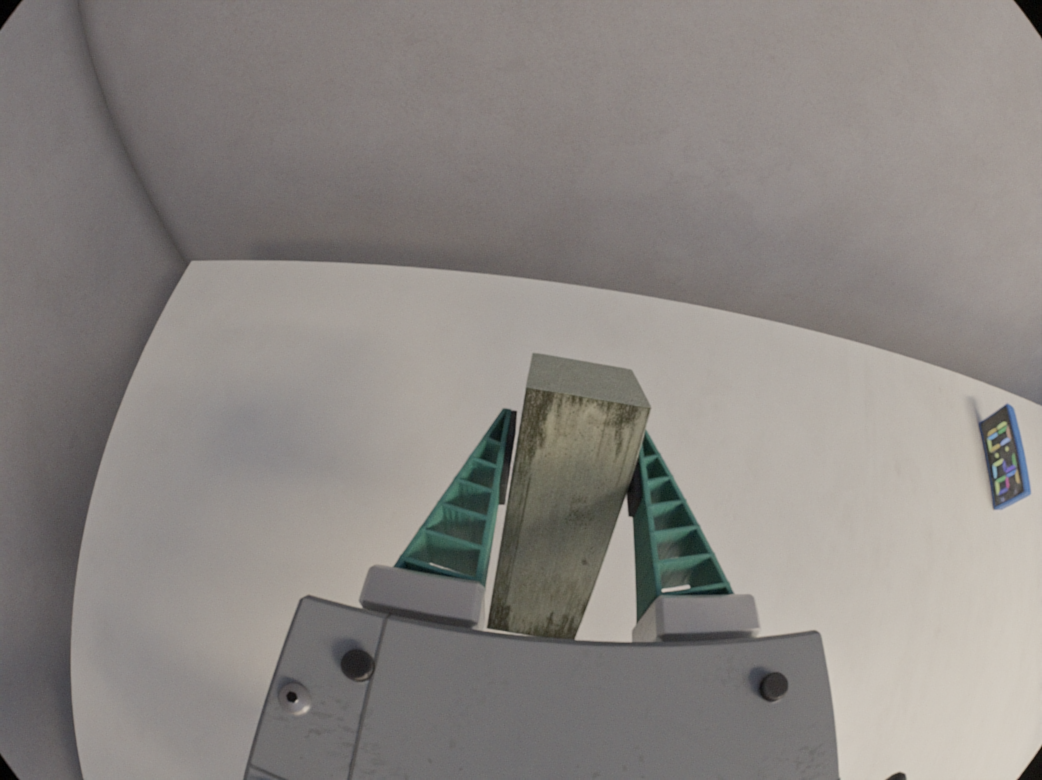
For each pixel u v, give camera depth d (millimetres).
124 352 512
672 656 67
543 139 452
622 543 328
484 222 573
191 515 299
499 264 645
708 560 104
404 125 439
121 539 274
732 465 367
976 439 414
